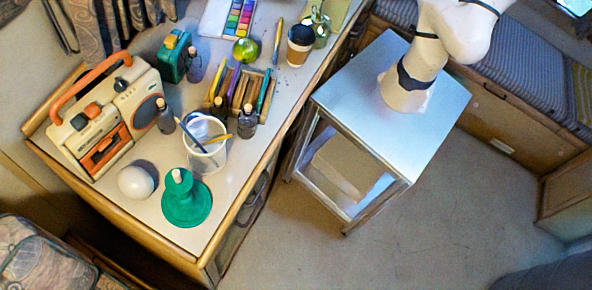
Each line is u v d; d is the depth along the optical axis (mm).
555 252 1701
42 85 651
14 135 627
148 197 641
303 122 1162
